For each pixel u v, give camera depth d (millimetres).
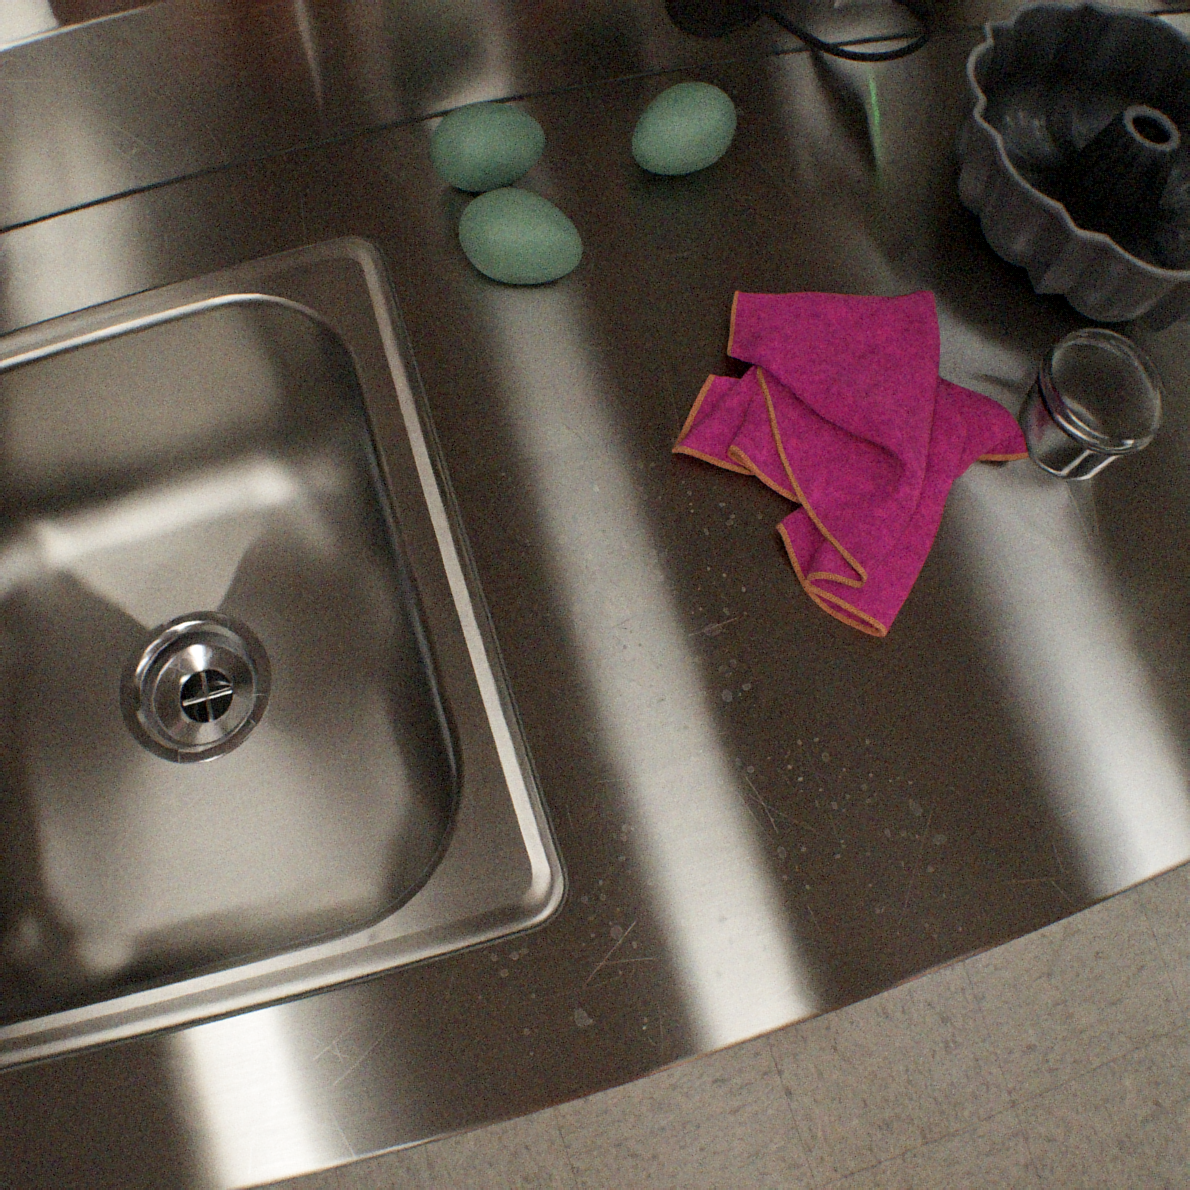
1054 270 607
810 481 594
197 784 726
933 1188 1275
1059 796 547
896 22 738
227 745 736
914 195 694
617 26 677
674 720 558
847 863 533
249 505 799
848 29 734
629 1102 1312
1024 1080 1326
